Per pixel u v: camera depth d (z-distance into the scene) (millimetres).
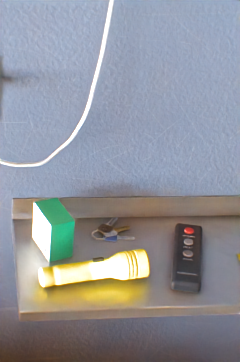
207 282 1356
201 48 1342
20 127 1372
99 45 1315
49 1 1266
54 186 1441
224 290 1343
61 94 1351
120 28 1305
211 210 1509
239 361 1726
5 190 1431
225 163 1465
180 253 1383
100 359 1669
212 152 1449
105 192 1462
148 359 1687
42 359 1647
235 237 1465
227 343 1695
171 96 1380
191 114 1404
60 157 1412
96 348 1652
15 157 1400
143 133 1410
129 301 1302
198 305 1308
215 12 1313
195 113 1404
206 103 1396
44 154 1405
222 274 1376
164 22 1310
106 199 1465
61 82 1339
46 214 1355
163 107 1389
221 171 1472
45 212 1359
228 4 1309
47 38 1297
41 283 1304
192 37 1330
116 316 1294
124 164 1437
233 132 1434
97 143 1408
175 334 1662
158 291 1328
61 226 1340
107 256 1392
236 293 1339
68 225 1345
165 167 1452
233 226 1493
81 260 1378
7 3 1259
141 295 1316
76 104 1364
